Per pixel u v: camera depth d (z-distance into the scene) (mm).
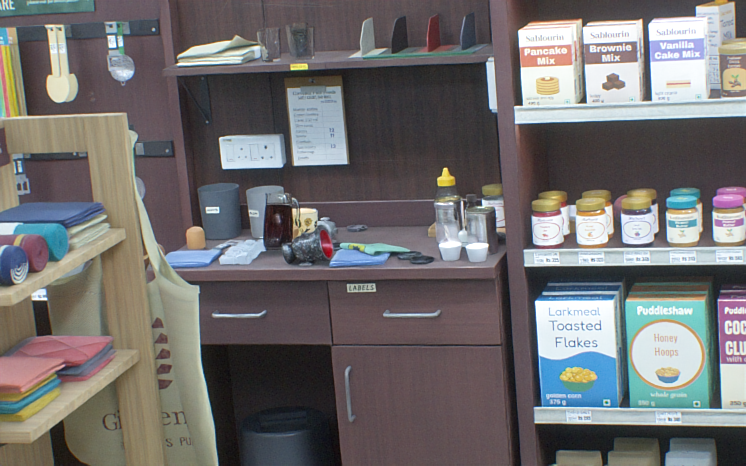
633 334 4115
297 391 4807
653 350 4110
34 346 2801
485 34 4426
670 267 4432
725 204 3982
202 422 2843
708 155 4335
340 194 4641
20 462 2876
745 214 4077
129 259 2837
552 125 4424
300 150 4614
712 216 4334
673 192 4112
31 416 2572
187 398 2864
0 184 2825
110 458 2990
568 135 4419
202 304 4359
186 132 4680
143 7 4639
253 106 4646
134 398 2899
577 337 4154
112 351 2841
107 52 4699
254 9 4578
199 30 4634
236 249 4373
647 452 4322
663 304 4077
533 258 4123
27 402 2564
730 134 4307
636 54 3953
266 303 4310
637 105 3965
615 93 3986
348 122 4584
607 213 4160
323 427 4564
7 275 2479
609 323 4126
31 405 2580
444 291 4175
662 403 4138
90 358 2765
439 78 4487
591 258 4081
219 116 4680
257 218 4580
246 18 4590
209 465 2879
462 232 4301
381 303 4227
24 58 4771
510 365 4264
